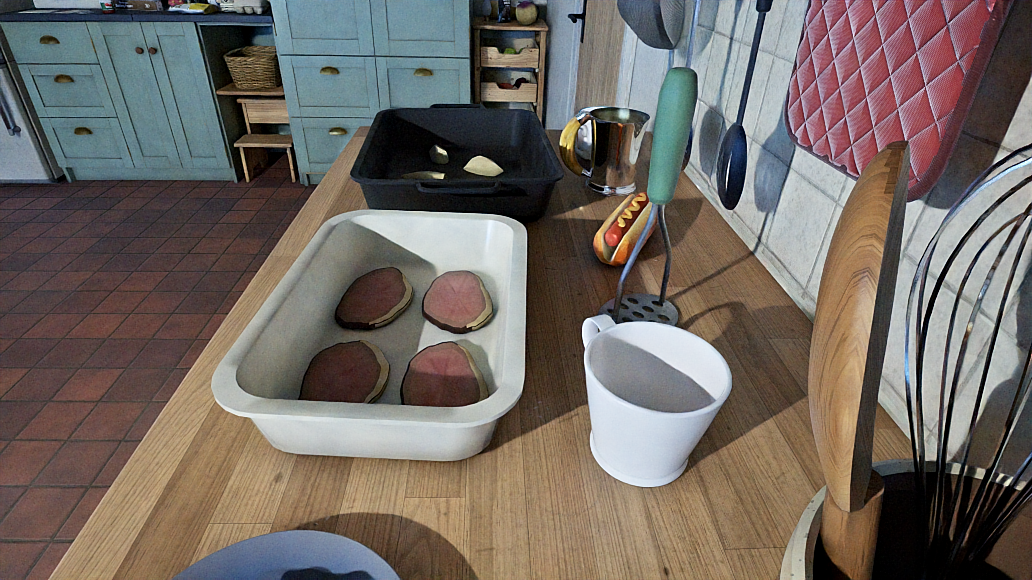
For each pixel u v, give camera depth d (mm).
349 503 371
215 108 2949
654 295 599
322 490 379
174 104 2925
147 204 2926
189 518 356
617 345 416
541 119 3244
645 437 351
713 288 621
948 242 402
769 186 666
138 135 3014
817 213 567
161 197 3009
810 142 433
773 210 656
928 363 421
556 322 556
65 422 1605
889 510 202
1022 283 344
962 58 286
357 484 384
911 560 217
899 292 452
